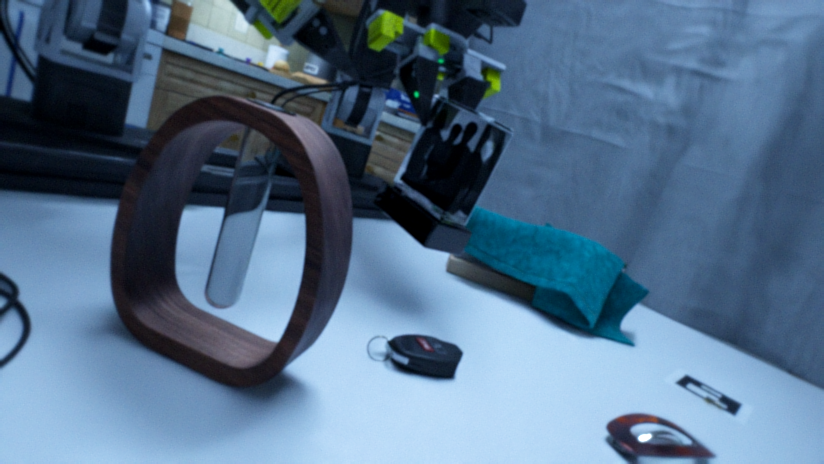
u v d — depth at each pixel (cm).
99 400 22.8
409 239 75.5
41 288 30.0
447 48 47.4
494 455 28.9
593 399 41.1
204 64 190.5
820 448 47.7
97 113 49.2
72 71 46.8
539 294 60.5
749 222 77.2
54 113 47.2
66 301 29.6
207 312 31.2
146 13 49.8
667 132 84.9
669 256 84.5
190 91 190.5
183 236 45.9
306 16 38.1
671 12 85.7
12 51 53.4
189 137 26.3
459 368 38.4
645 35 87.6
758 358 141.4
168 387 25.2
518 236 60.4
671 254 84.2
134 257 27.9
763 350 77.4
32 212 40.0
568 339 54.3
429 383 34.6
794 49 74.0
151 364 26.5
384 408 29.8
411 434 28.2
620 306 63.1
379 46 46.2
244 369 26.3
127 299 27.6
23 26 137.0
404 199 46.7
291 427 25.4
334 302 28.1
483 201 105.1
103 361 25.5
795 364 74.1
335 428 26.5
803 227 74.9
